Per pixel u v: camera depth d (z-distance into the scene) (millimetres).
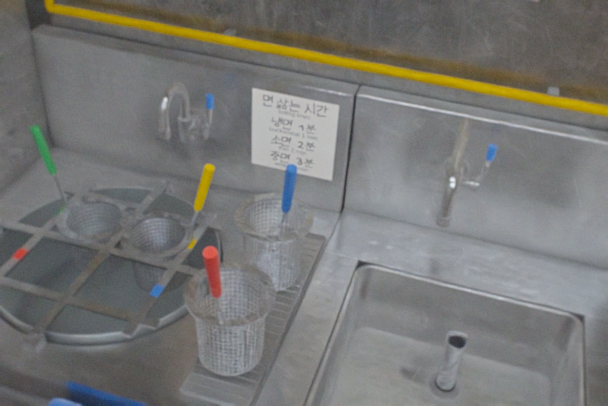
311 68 1520
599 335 1364
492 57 1386
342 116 1497
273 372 1241
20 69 1609
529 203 1494
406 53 1435
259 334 1201
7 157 1635
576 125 1415
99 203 1661
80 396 1236
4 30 1526
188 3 1518
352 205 1639
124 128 1699
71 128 1752
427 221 1601
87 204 1650
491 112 1437
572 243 1519
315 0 1428
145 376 1228
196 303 1154
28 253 1436
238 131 1602
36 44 1632
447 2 1350
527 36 1341
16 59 1587
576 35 1313
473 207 1542
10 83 1585
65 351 1263
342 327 1382
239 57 1558
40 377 1232
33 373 1231
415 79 1413
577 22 1299
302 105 1510
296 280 1424
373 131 1507
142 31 1595
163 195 1644
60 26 1655
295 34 1485
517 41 1352
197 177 1720
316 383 1228
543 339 1462
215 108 1584
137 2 1555
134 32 1603
